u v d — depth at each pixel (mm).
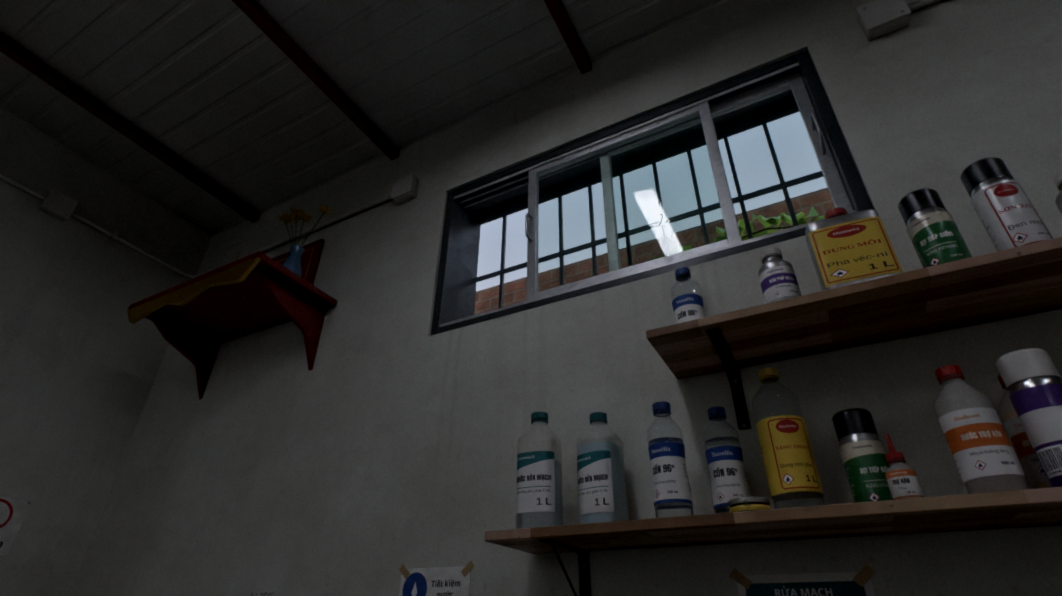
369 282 1946
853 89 1345
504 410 1403
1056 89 1112
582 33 1826
